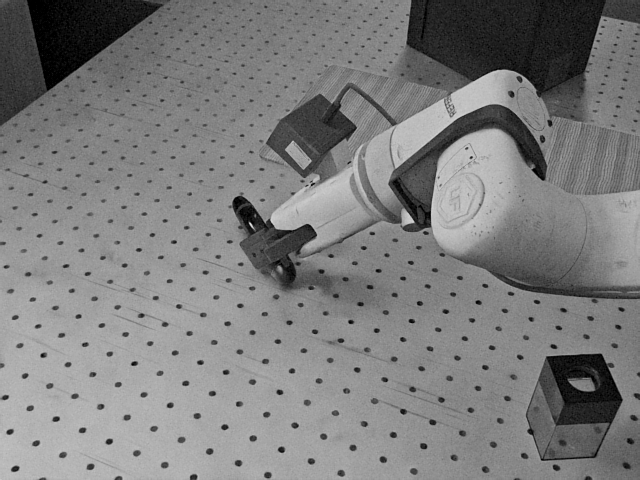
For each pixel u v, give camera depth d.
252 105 0.999
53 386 0.662
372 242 0.812
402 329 0.724
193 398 0.658
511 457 0.626
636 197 0.559
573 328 0.733
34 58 1.800
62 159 0.899
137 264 0.775
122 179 0.876
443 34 1.065
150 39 1.119
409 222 0.620
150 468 0.607
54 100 0.991
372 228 0.829
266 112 0.988
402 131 0.612
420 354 0.702
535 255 0.539
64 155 0.905
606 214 0.572
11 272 0.761
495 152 0.531
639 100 1.042
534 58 0.979
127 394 0.659
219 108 0.991
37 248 0.787
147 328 0.714
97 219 0.824
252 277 0.768
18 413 0.641
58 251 0.785
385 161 0.617
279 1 1.225
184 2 1.210
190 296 0.746
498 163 0.525
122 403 0.652
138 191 0.861
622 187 0.892
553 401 0.595
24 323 0.713
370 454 0.624
